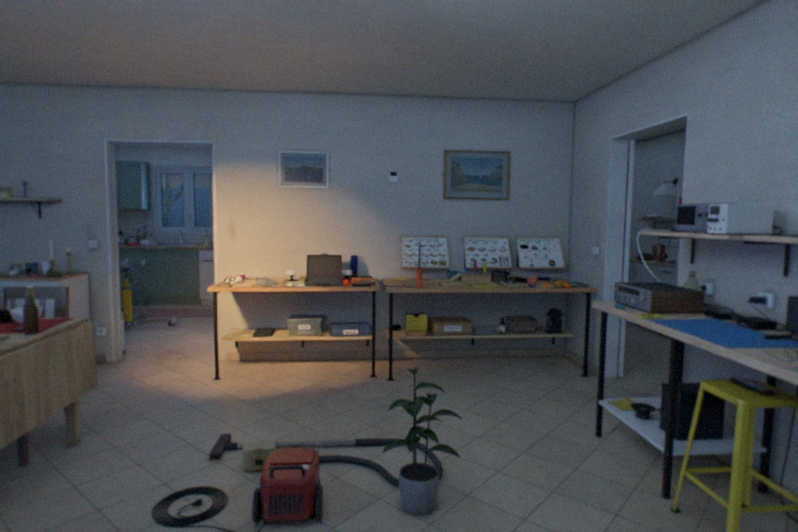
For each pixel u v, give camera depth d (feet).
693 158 10.286
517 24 9.638
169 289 24.666
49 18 9.561
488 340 16.296
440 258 15.498
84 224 14.842
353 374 14.383
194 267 24.680
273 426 10.761
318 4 8.826
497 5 8.788
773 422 8.292
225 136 14.984
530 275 16.228
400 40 10.582
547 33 10.088
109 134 14.683
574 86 14.089
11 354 7.558
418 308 15.990
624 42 10.546
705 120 9.933
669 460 8.057
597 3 8.657
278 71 12.940
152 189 26.021
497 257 15.678
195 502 7.729
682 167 20.515
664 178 21.715
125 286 19.579
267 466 7.615
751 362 6.131
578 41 10.521
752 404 6.587
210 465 9.048
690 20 9.341
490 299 16.178
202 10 9.131
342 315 15.788
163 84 14.334
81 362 9.456
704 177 9.960
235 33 10.270
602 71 12.631
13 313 9.218
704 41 9.962
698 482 7.301
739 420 6.639
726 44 9.367
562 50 11.094
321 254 14.794
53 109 14.483
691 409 8.416
